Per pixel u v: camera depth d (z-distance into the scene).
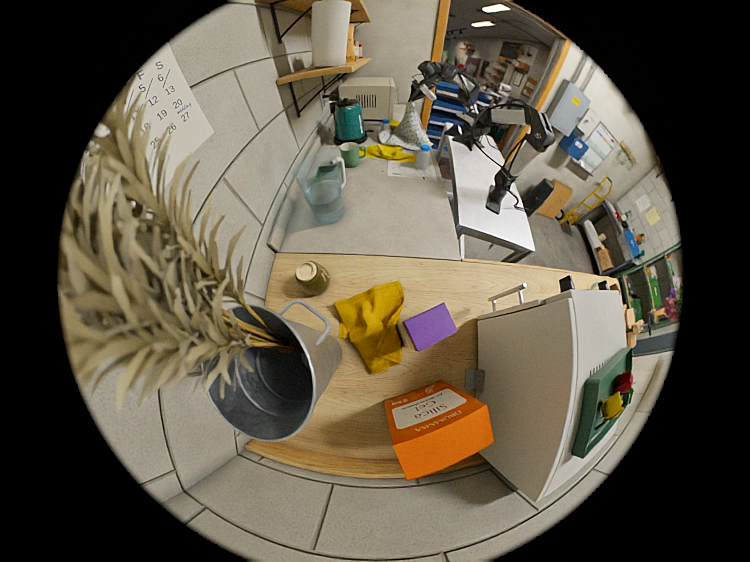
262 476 0.177
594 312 0.145
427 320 0.310
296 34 0.191
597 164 0.688
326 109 0.716
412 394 0.358
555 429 0.103
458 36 2.166
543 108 0.602
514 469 0.126
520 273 0.488
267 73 0.221
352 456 0.314
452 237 0.533
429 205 0.579
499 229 0.578
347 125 0.624
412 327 0.307
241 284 0.118
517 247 0.577
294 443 0.322
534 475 0.080
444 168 1.960
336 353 0.321
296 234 0.542
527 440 0.142
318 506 0.135
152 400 0.087
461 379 0.386
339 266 0.501
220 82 0.123
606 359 0.110
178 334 0.056
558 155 0.955
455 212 0.643
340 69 0.265
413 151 0.707
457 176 0.680
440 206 0.579
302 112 0.488
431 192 0.603
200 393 0.192
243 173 0.309
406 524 0.096
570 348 0.136
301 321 0.447
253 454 0.242
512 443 0.170
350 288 0.478
